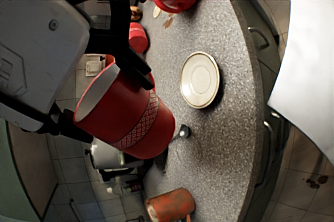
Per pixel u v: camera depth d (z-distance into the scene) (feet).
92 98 0.479
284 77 0.382
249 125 0.442
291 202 1.362
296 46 0.276
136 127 0.362
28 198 0.617
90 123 0.297
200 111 0.717
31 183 0.789
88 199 1.814
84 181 1.815
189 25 0.682
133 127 0.356
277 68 1.242
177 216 0.698
